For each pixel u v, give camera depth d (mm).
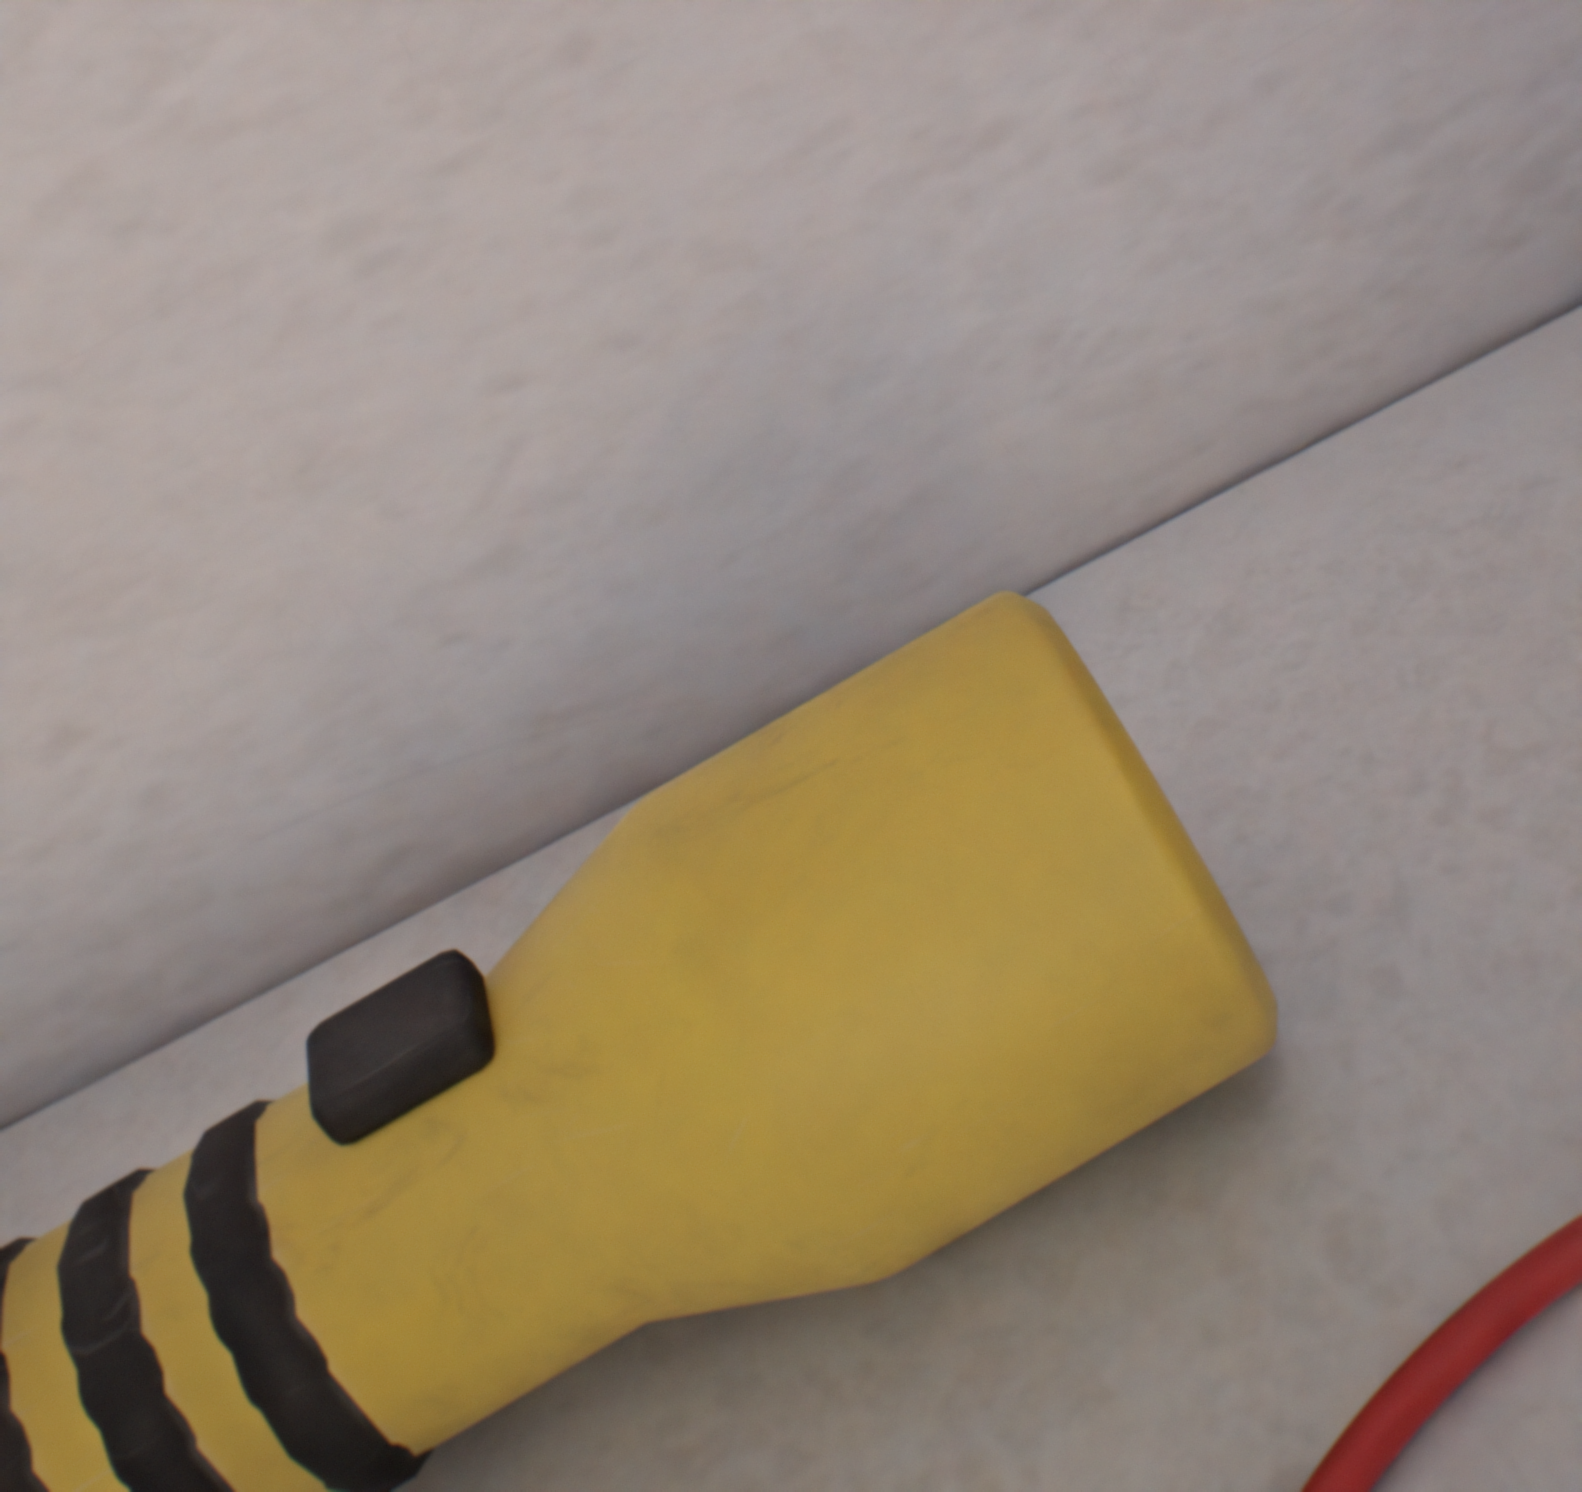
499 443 273
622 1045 193
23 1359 196
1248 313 291
